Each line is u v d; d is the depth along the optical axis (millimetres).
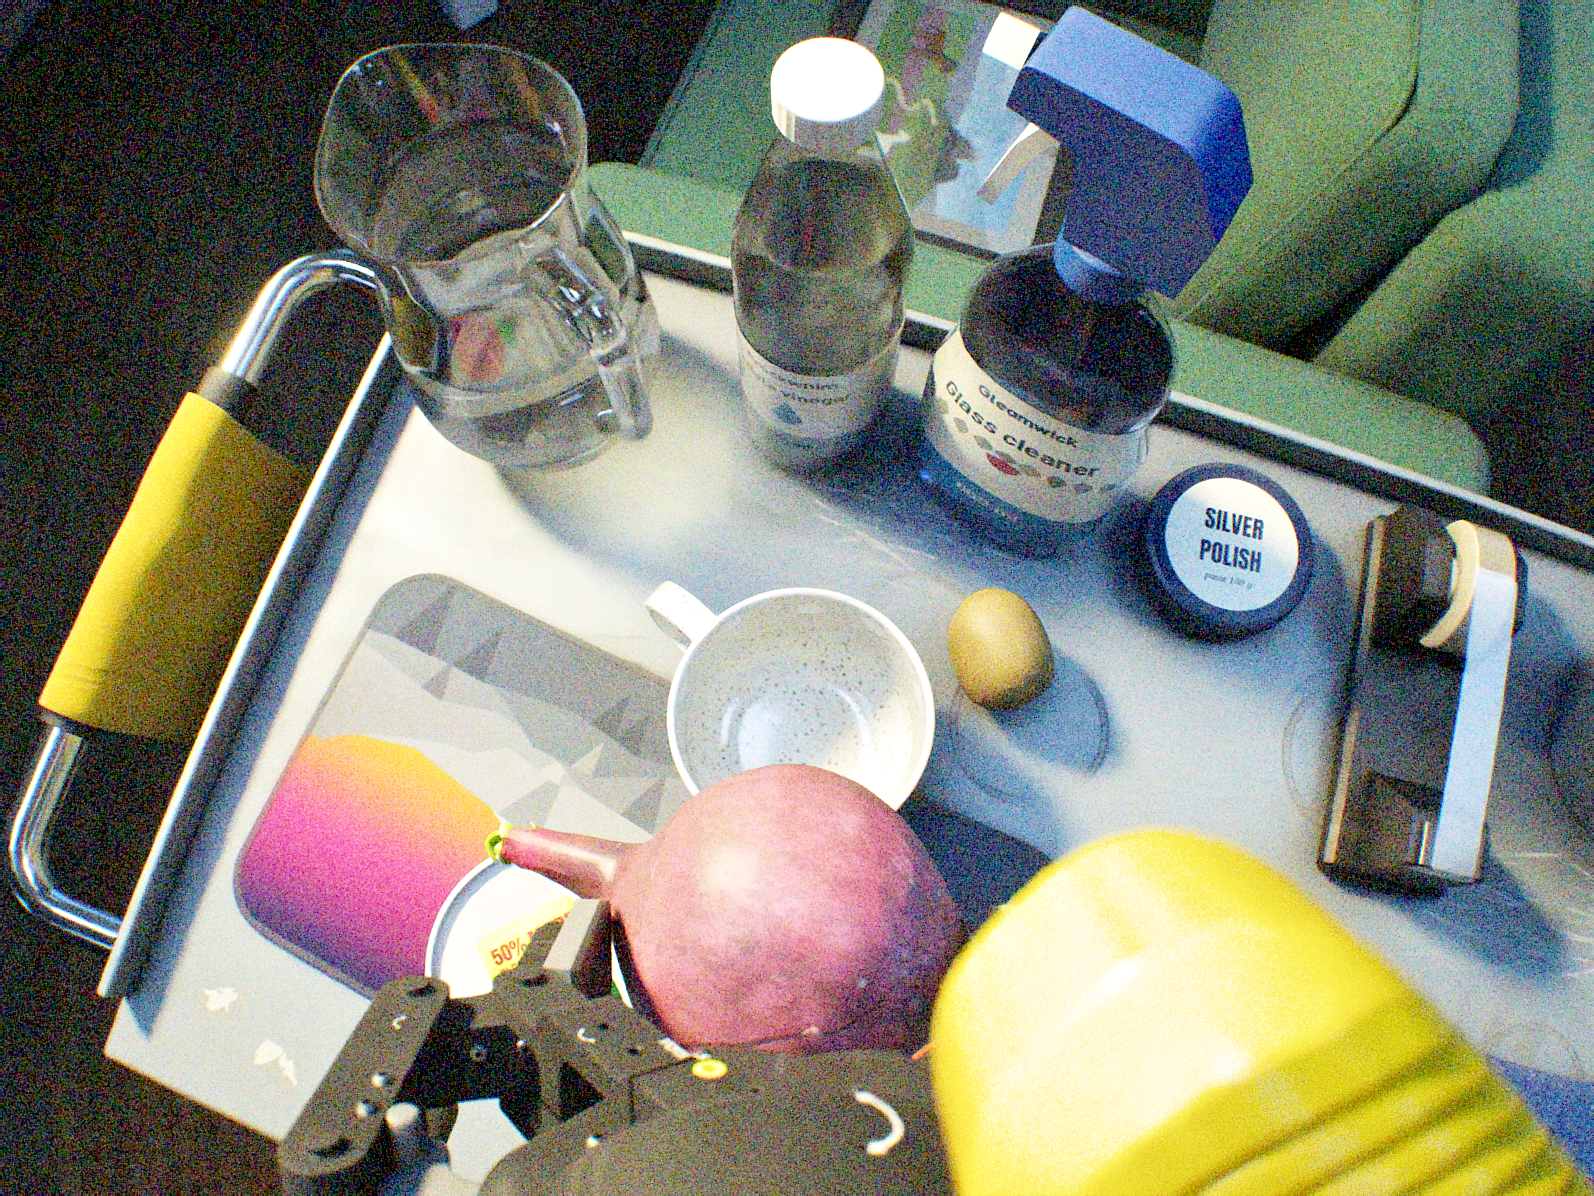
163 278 1544
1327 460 501
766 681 471
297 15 1696
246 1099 432
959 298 837
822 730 465
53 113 1651
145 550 477
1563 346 700
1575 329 680
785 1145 102
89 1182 1171
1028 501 446
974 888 456
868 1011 207
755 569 501
